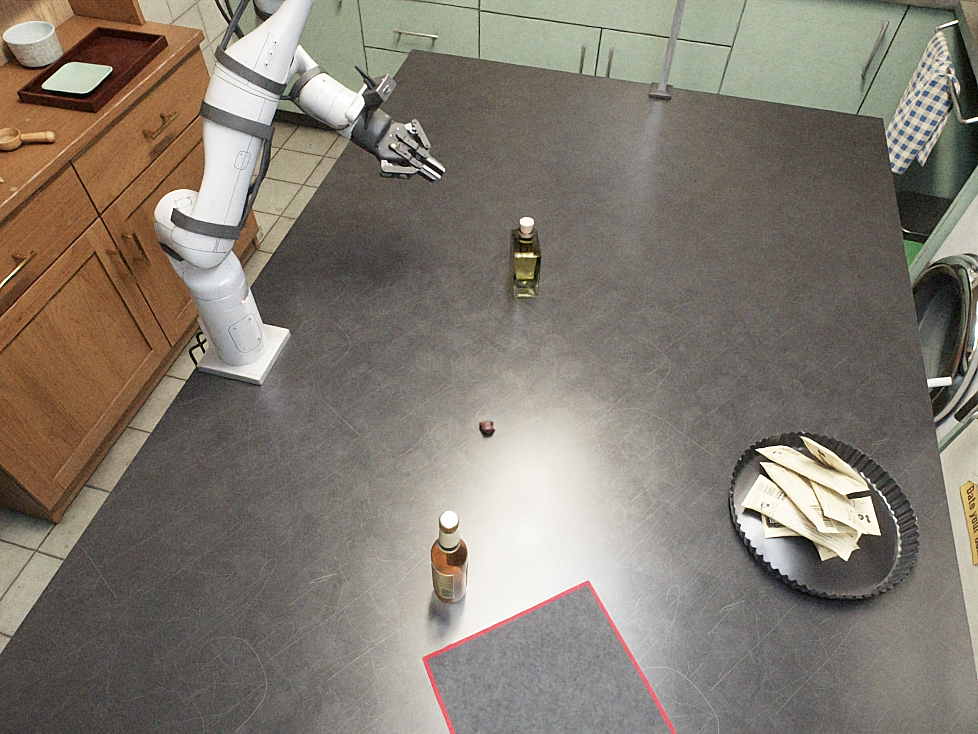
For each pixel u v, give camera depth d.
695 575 1.018
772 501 1.052
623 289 1.388
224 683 0.918
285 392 1.219
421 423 1.181
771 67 2.221
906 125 1.899
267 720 0.891
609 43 2.306
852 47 2.110
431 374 1.248
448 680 0.922
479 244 1.468
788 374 1.256
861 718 0.900
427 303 1.358
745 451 1.117
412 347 1.287
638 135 1.729
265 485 1.103
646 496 1.098
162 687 0.914
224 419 1.182
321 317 1.332
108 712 0.895
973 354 1.490
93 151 1.635
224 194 0.979
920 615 0.984
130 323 1.908
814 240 1.487
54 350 1.665
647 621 0.975
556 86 1.871
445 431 1.171
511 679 0.923
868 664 0.942
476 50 2.457
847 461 1.138
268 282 1.390
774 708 0.906
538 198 1.568
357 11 2.470
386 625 0.968
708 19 2.164
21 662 0.932
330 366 1.257
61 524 1.828
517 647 0.949
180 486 1.101
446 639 0.957
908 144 1.918
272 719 0.892
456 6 2.360
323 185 1.589
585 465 1.133
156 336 2.018
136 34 1.823
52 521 1.824
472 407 1.203
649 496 1.098
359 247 1.458
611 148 1.693
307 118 2.971
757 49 2.191
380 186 1.589
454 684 0.919
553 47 2.370
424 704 0.905
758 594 1.001
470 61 1.950
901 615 0.984
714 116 1.787
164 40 1.814
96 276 1.745
